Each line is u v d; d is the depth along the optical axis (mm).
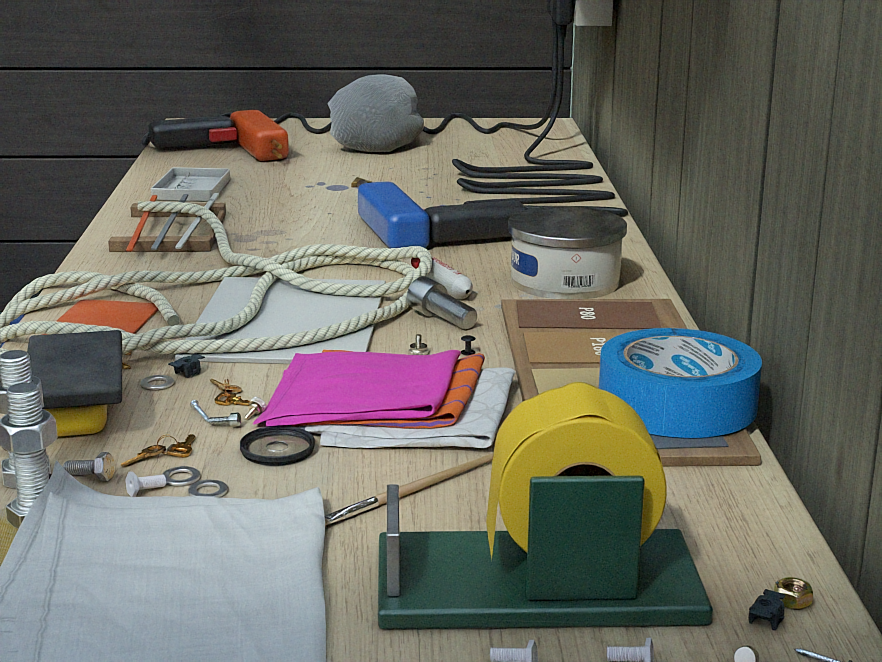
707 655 724
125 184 1624
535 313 1188
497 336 1161
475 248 1394
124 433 977
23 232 2180
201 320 1179
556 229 1252
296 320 1180
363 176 1665
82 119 2121
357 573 800
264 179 1649
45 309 1218
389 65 2107
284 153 1732
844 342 856
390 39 2093
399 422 965
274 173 1677
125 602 759
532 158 1724
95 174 2151
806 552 825
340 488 900
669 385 941
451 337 1159
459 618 742
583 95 2001
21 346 1134
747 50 1079
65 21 2069
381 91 1766
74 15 2066
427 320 1197
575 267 1238
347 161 1736
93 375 972
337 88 2117
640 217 1549
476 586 764
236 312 1198
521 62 2112
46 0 2057
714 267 1194
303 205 1542
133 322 1180
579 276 1242
